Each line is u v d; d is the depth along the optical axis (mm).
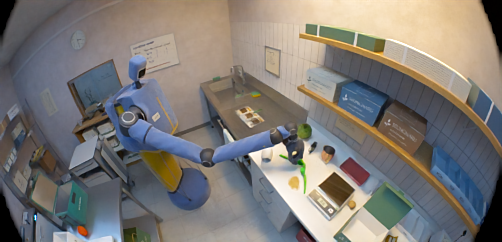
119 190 829
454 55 210
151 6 1423
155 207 1502
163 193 1679
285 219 943
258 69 1831
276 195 943
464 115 210
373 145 807
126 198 1535
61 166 1382
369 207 545
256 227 1359
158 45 1734
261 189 1203
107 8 1100
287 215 885
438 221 276
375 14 532
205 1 1736
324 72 852
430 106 410
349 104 693
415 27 364
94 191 762
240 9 1680
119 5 1179
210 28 1982
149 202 1547
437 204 328
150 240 988
